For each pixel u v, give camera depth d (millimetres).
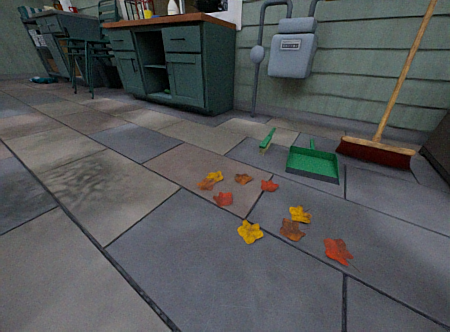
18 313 344
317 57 1197
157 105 1755
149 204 602
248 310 359
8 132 1078
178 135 1123
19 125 1181
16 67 2826
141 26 1381
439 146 864
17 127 1150
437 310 370
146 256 448
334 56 1146
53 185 671
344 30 1065
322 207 617
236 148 991
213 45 1221
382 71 1051
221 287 394
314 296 384
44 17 2170
